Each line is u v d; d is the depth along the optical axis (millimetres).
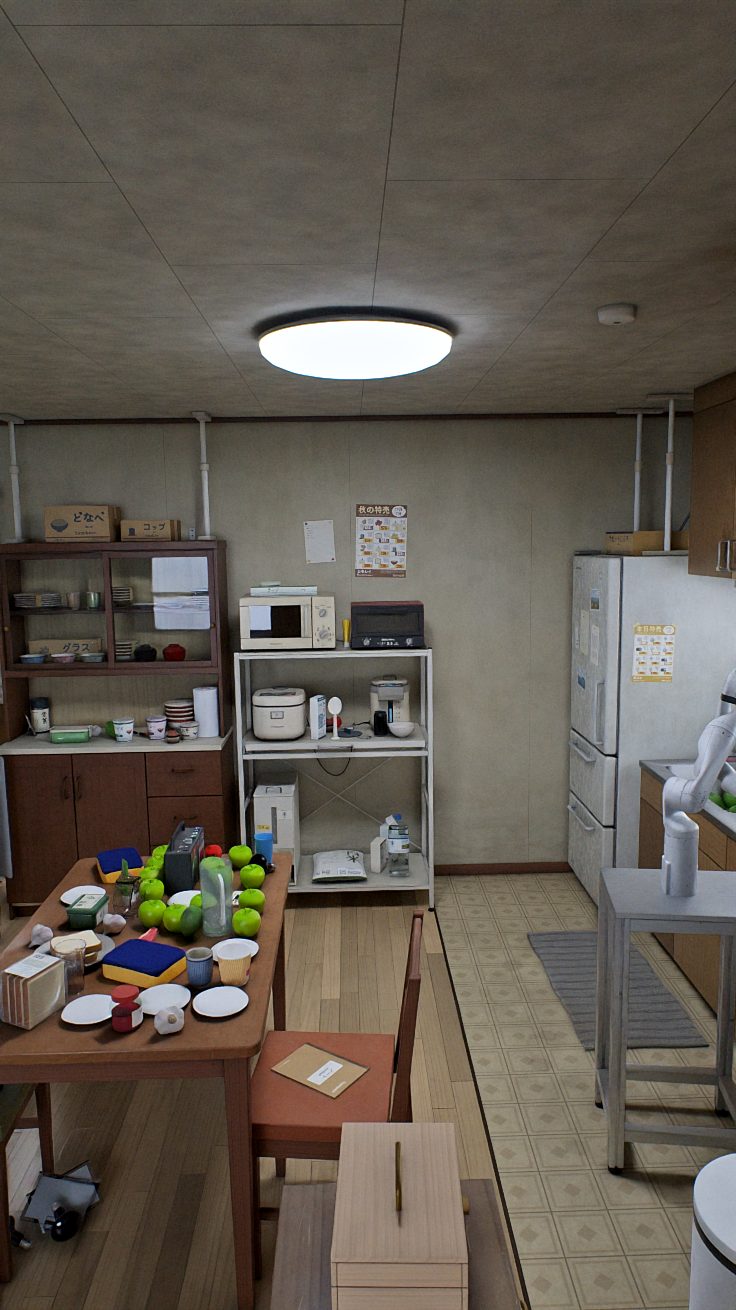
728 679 2627
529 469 4417
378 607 4061
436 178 1479
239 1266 2043
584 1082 2910
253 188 1508
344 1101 2155
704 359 3067
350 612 4494
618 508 4456
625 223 1708
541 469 4419
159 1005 2055
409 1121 2439
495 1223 1393
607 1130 2674
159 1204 2404
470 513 4440
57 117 1245
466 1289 1150
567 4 999
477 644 4535
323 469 4391
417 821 4659
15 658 4322
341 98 1204
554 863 4705
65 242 1765
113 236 1735
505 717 4593
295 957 3809
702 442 3618
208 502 4259
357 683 4547
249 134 1307
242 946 2237
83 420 4308
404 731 4151
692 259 1940
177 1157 2586
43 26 1025
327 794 4626
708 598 3874
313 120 1266
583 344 2793
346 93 1191
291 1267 1315
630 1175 2485
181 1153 2603
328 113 1246
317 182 1487
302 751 4590
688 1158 2549
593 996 3436
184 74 1136
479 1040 3161
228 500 4400
